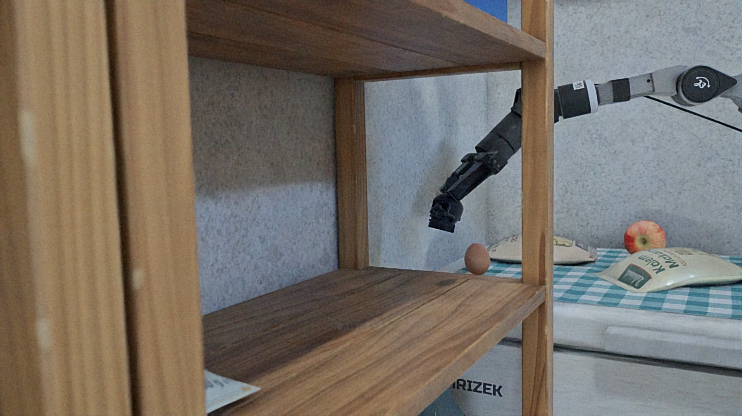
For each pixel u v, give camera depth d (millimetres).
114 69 233
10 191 206
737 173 1293
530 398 826
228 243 743
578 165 1444
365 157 943
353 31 552
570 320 873
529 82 786
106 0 232
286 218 840
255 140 781
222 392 437
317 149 899
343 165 929
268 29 532
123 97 233
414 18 501
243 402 456
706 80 999
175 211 255
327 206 926
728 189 1304
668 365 829
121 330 233
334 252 946
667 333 809
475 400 959
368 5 451
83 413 220
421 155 1207
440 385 508
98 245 224
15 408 217
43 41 204
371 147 1036
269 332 626
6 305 214
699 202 1332
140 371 243
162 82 247
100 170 224
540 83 780
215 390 437
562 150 1458
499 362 934
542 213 794
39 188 204
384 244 1085
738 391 785
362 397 459
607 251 1300
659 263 983
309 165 883
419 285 817
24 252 206
